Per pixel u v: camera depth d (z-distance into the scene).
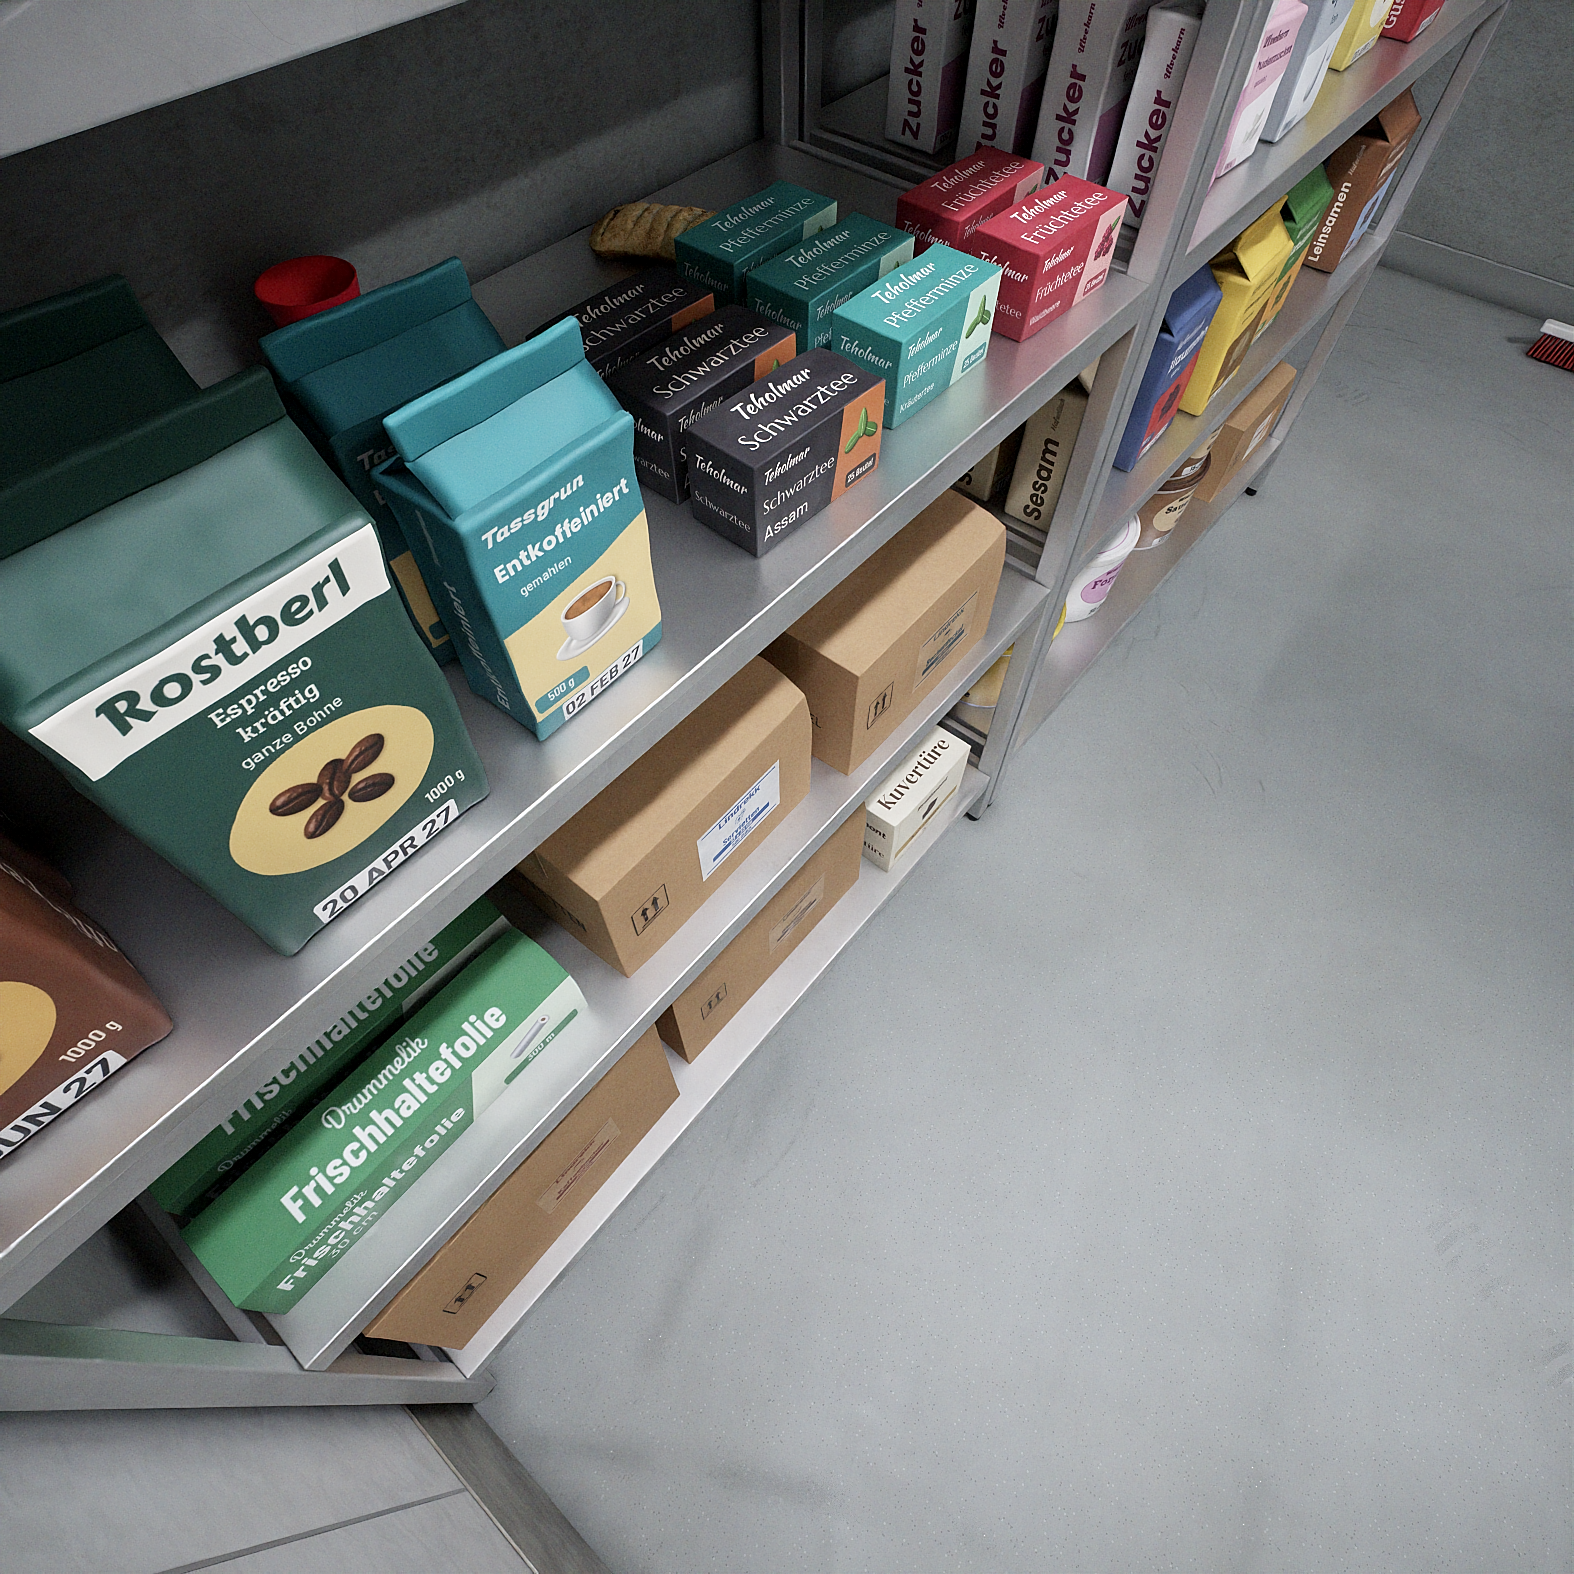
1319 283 1.642
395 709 0.448
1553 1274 1.299
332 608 0.389
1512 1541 1.135
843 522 0.686
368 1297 0.752
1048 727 1.837
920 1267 1.300
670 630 0.625
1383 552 2.125
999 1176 1.368
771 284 0.727
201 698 0.365
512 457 0.447
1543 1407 1.212
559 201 0.906
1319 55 0.994
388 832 0.493
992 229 0.777
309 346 0.451
